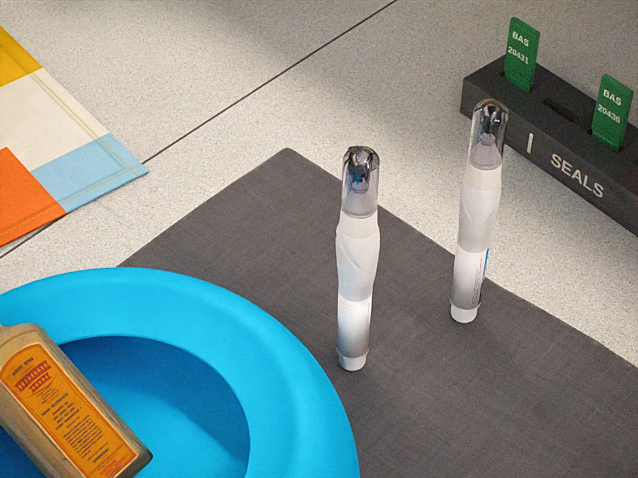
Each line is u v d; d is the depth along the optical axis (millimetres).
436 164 706
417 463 566
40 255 656
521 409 586
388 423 581
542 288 641
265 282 641
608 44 786
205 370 597
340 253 543
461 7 812
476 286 601
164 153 712
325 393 535
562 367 603
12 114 732
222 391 588
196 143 718
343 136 722
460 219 573
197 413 579
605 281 645
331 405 533
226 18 802
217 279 643
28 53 773
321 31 793
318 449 507
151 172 701
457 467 563
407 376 599
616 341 617
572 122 703
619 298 637
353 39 787
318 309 629
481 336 617
